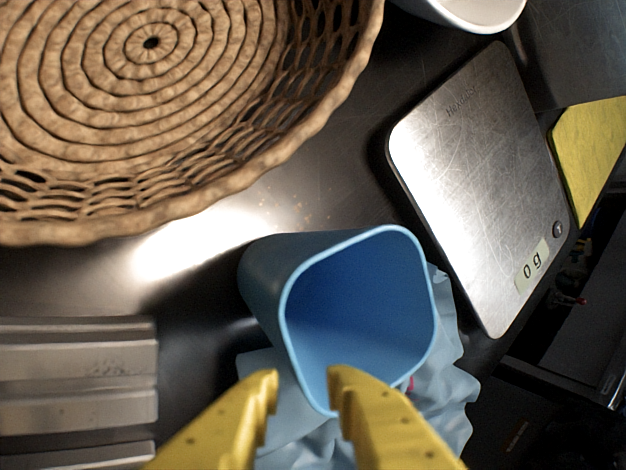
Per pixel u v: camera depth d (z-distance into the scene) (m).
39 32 0.141
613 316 1.107
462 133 0.254
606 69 0.250
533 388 1.611
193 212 0.124
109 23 0.154
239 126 0.177
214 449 0.055
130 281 0.174
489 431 1.028
